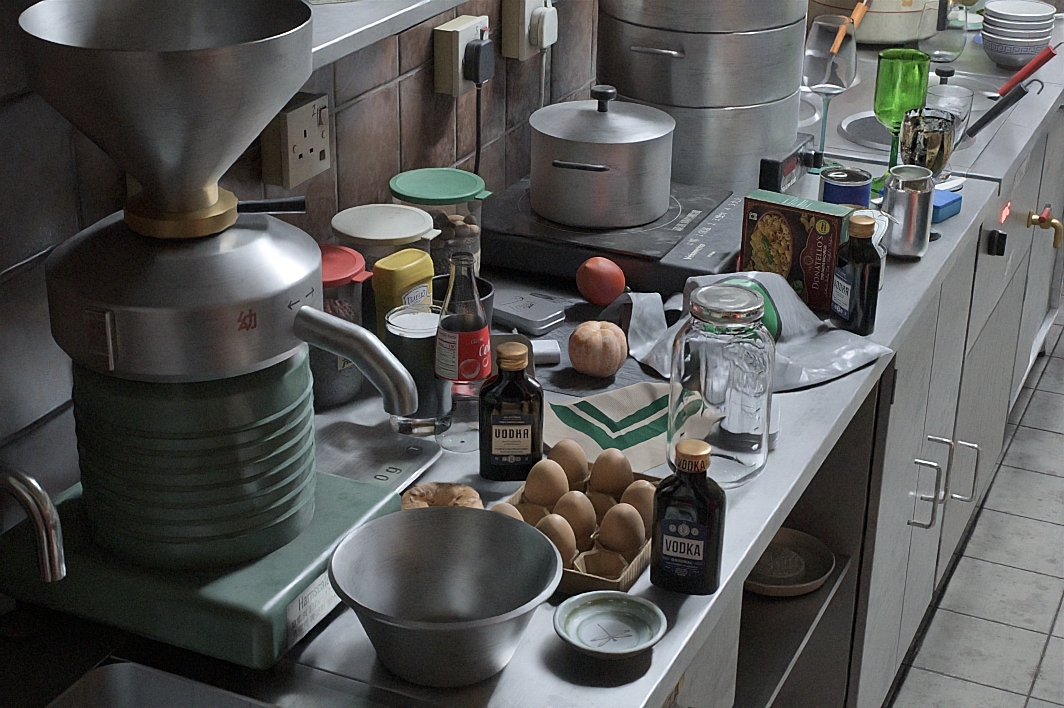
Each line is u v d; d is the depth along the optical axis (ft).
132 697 4.859
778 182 8.202
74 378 4.772
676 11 7.858
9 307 5.157
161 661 4.820
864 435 7.551
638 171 7.313
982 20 10.599
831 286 7.056
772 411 6.140
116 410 4.631
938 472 8.279
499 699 4.683
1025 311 11.616
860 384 6.514
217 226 4.617
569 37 8.630
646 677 4.786
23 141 5.077
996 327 10.025
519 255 7.360
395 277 6.205
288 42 4.344
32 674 4.757
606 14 8.208
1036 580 10.522
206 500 4.710
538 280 7.399
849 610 7.909
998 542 10.922
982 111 9.779
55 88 4.273
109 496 4.765
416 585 5.026
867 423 7.524
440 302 6.408
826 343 6.719
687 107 8.024
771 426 6.034
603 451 5.594
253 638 4.630
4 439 5.253
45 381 5.375
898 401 7.628
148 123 4.263
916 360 7.845
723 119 8.042
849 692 8.108
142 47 4.829
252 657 4.656
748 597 7.473
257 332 4.536
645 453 5.967
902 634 8.960
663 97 8.037
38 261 5.247
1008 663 9.723
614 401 6.129
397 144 7.189
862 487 7.649
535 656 4.869
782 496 5.723
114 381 4.627
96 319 4.440
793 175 8.360
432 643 4.564
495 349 6.246
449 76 7.330
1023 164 9.774
